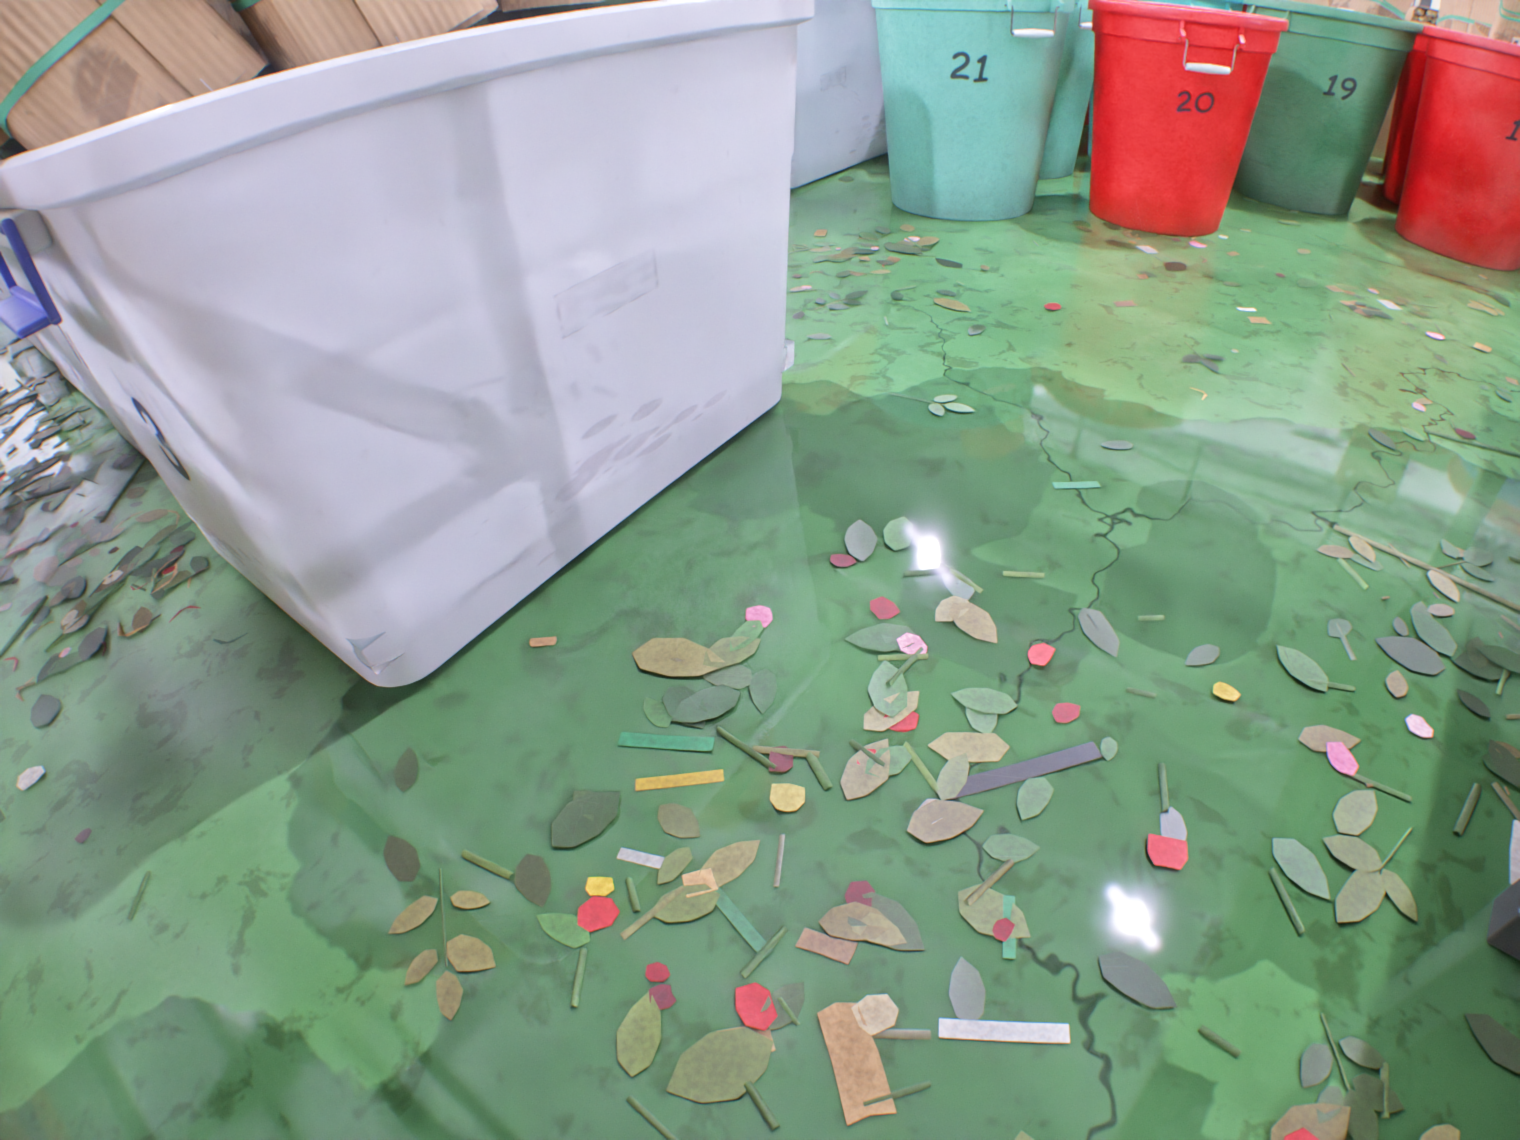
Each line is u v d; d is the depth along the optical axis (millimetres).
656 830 529
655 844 521
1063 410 931
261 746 592
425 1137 376
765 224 771
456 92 432
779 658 646
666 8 520
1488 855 456
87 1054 392
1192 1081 381
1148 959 438
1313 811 502
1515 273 1413
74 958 442
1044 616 667
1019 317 1150
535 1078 404
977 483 820
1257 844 488
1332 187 1614
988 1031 414
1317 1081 367
